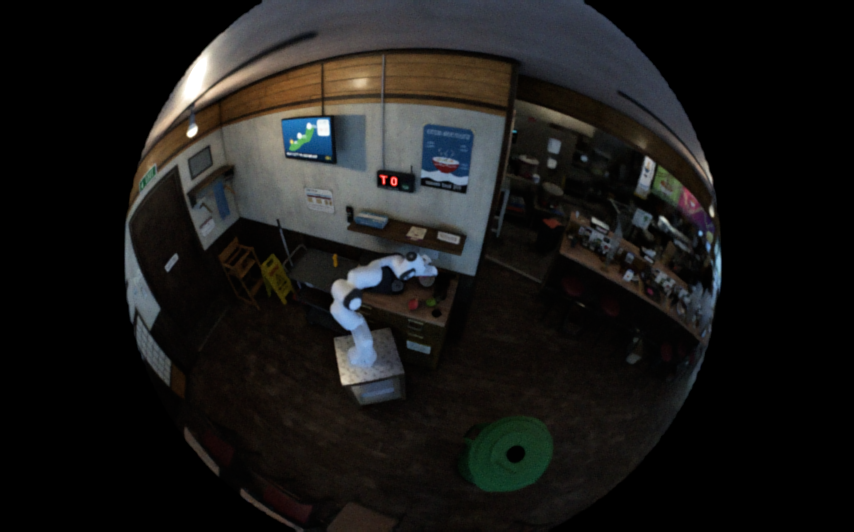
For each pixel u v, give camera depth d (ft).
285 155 5.460
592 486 3.246
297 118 4.612
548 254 12.291
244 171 6.809
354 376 5.208
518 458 4.743
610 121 5.811
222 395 5.539
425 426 6.178
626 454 3.722
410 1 0.823
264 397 6.079
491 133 4.320
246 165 6.612
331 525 1.897
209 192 5.863
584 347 8.081
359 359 5.314
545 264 11.692
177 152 4.099
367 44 2.640
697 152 0.949
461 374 7.549
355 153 5.426
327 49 2.539
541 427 4.092
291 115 5.122
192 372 5.637
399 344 6.973
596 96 4.399
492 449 3.751
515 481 3.089
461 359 7.972
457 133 4.514
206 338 7.087
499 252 12.193
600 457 4.290
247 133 5.775
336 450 5.272
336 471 4.708
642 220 8.605
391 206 6.067
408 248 6.721
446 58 3.579
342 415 6.208
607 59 0.888
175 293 5.384
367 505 3.683
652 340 7.280
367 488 4.414
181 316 5.683
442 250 5.523
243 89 4.672
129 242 2.236
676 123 0.993
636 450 3.525
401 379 5.587
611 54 0.717
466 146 4.630
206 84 1.360
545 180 13.690
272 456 4.496
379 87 4.284
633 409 5.374
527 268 11.422
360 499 4.052
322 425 5.833
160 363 3.454
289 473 4.202
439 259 6.605
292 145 5.153
